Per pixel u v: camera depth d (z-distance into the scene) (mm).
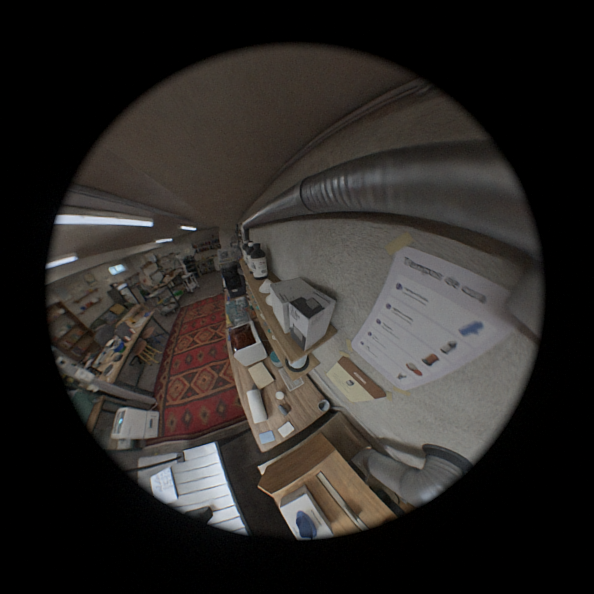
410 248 101
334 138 94
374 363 202
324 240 256
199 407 634
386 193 57
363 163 54
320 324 227
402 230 104
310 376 733
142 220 429
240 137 94
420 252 90
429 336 92
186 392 725
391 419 141
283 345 269
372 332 201
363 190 73
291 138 118
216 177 229
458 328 52
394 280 138
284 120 68
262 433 322
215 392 870
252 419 397
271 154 175
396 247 120
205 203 444
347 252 212
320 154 139
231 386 1000
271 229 516
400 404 127
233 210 829
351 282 228
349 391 317
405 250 109
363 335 225
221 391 905
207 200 411
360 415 278
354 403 301
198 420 499
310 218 266
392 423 135
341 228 201
